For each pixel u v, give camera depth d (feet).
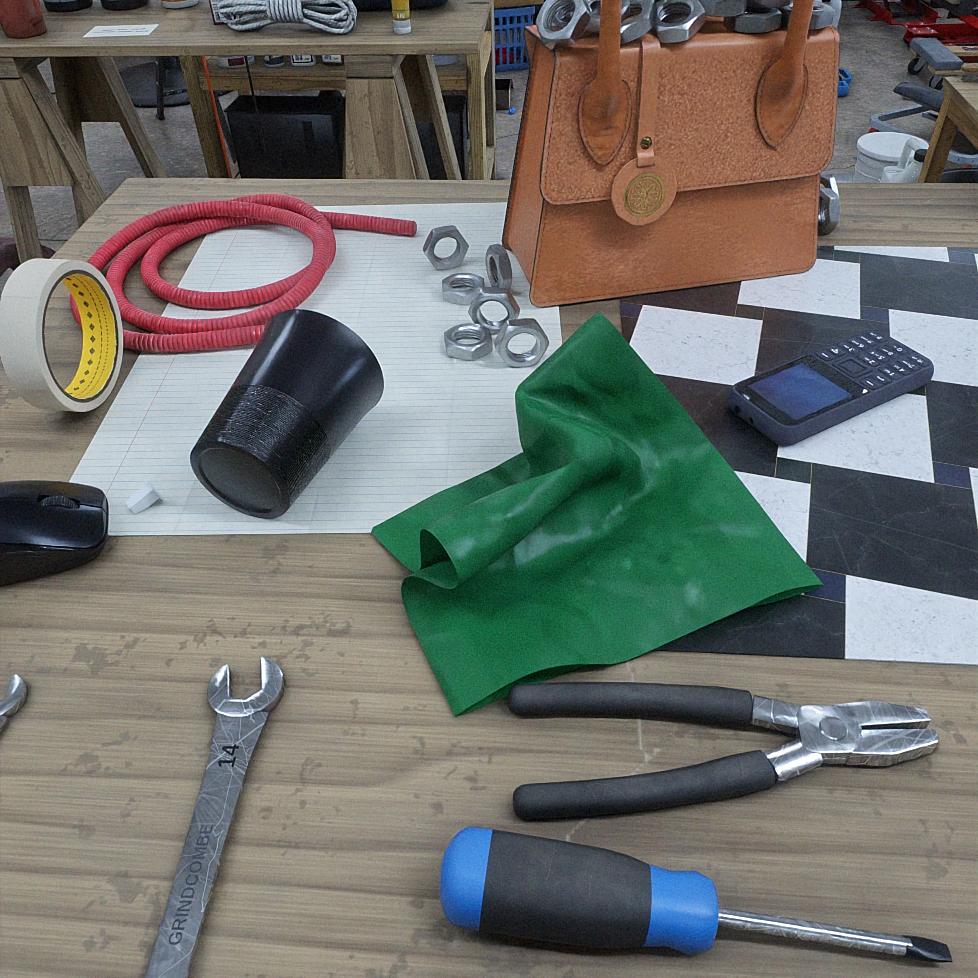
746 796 1.154
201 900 1.052
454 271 2.246
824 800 1.148
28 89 5.559
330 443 1.570
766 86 1.854
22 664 1.347
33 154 5.804
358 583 1.454
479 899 0.971
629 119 1.839
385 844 1.118
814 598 1.399
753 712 1.209
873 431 1.712
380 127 5.503
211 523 1.568
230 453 1.460
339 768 1.200
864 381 1.746
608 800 1.116
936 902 1.047
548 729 1.238
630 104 1.821
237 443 1.436
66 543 1.454
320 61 7.920
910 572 1.435
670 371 1.883
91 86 6.687
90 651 1.362
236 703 1.260
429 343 1.995
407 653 1.343
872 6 14.307
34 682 1.321
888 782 1.164
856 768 1.181
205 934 1.041
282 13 5.315
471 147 8.049
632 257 2.061
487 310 2.097
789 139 1.943
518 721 1.249
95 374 1.876
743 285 2.150
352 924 1.045
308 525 1.558
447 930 1.038
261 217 2.398
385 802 1.161
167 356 1.982
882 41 13.118
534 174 2.049
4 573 1.441
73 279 1.794
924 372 1.774
